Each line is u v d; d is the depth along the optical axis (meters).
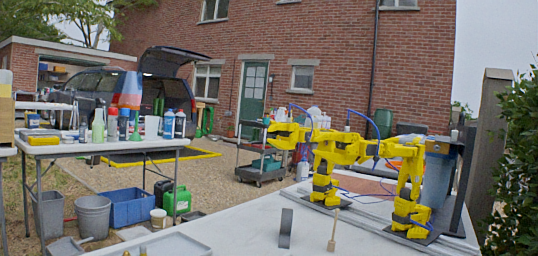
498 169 1.245
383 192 1.244
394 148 0.621
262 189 3.724
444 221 0.867
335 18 6.305
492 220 1.074
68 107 4.274
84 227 1.750
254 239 0.692
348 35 6.151
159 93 5.832
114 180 3.229
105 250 0.526
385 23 5.698
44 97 7.443
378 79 5.826
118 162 4.066
